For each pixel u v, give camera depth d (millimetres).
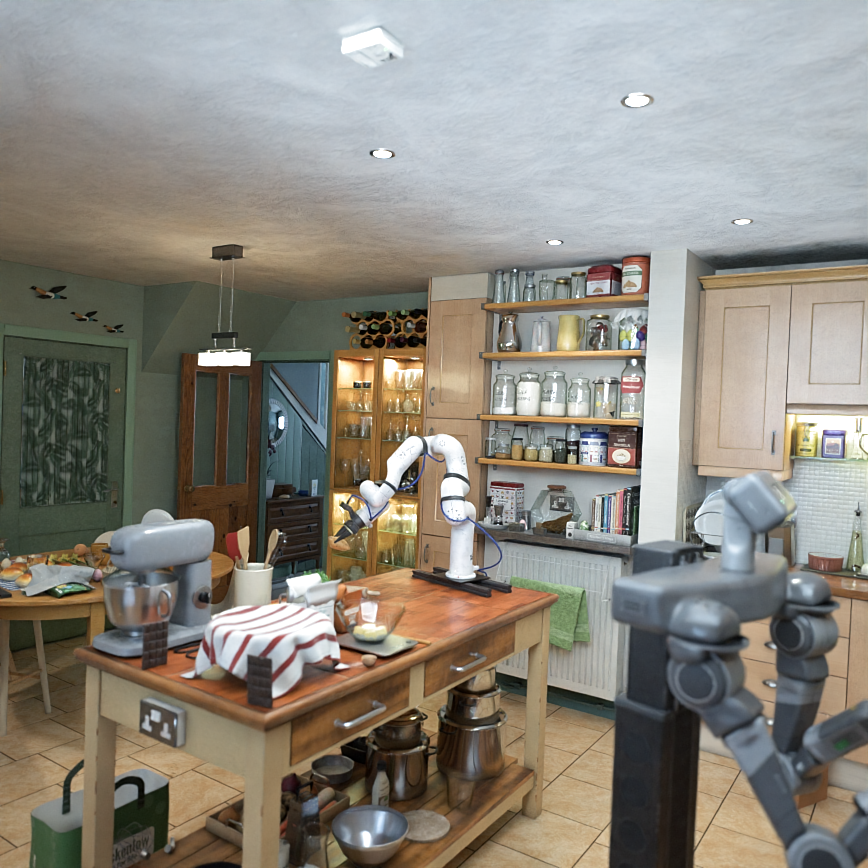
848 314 3436
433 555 4572
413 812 2601
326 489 5644
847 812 3123
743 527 1394
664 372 3661
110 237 3845
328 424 5635
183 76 1942
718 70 1797
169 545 2152
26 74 1964
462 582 2990
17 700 3962
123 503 5312
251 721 1707
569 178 2639
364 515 3068
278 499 6618
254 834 1735
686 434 3738
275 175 2731
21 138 2444
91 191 3025
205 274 4807
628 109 2041
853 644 3272
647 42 1679
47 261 4565
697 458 3824
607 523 3847
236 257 3939
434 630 2426
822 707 3339
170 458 5630
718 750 3624
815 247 3489
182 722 1877
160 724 1888
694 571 1393
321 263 4311
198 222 3466
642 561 1491
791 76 1813
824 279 3488
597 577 3942
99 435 5133
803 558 3830
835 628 1500
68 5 1615
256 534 6126
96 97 2095
